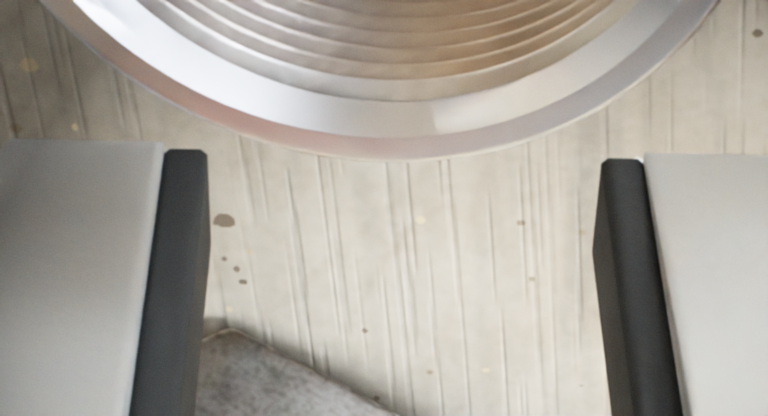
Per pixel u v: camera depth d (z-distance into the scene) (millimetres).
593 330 218
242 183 212
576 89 144
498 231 211
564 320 217
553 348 220
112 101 207
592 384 222
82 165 96
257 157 209
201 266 95
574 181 206
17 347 85
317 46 154
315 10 157
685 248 93
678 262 92
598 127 202
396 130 149
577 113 145
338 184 210
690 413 84
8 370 84
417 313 219
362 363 225
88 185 94
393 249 214
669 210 95
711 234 94
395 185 209
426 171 208
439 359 223
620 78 143
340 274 217
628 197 97
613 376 93
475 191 209
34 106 209
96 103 208
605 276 97
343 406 220
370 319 221
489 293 216
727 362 86
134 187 95
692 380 85
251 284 220
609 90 144
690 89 198
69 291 88
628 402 88
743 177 98
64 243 91
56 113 209
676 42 141
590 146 204
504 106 147
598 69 143
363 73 152
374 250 215
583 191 207
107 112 208
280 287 219
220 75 149
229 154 210
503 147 148
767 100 198
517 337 220
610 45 143
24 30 203
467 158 206
